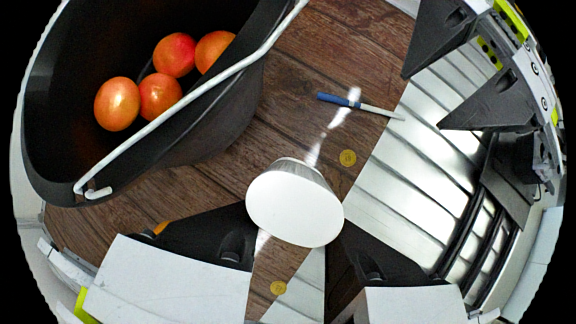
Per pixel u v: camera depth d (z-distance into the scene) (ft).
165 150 0.365
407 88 1.280
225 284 0.197
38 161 0.414
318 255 1.208
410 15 1.329
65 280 0.175
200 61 1.030
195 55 1.042
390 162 1.245
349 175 1.231
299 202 0.302
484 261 1.119
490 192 1.144
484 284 1.166
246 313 1.171
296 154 1.242
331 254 0.360
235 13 1.033
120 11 0.823
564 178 3.499
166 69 1.050
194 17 1.134
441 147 1.250
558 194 3.470
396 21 1.312
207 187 1.231
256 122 1.257
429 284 0.240
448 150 1.249
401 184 1.235
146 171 0.368
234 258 0.237
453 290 0.224
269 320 1.176
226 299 0.185
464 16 0.298
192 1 1.009
